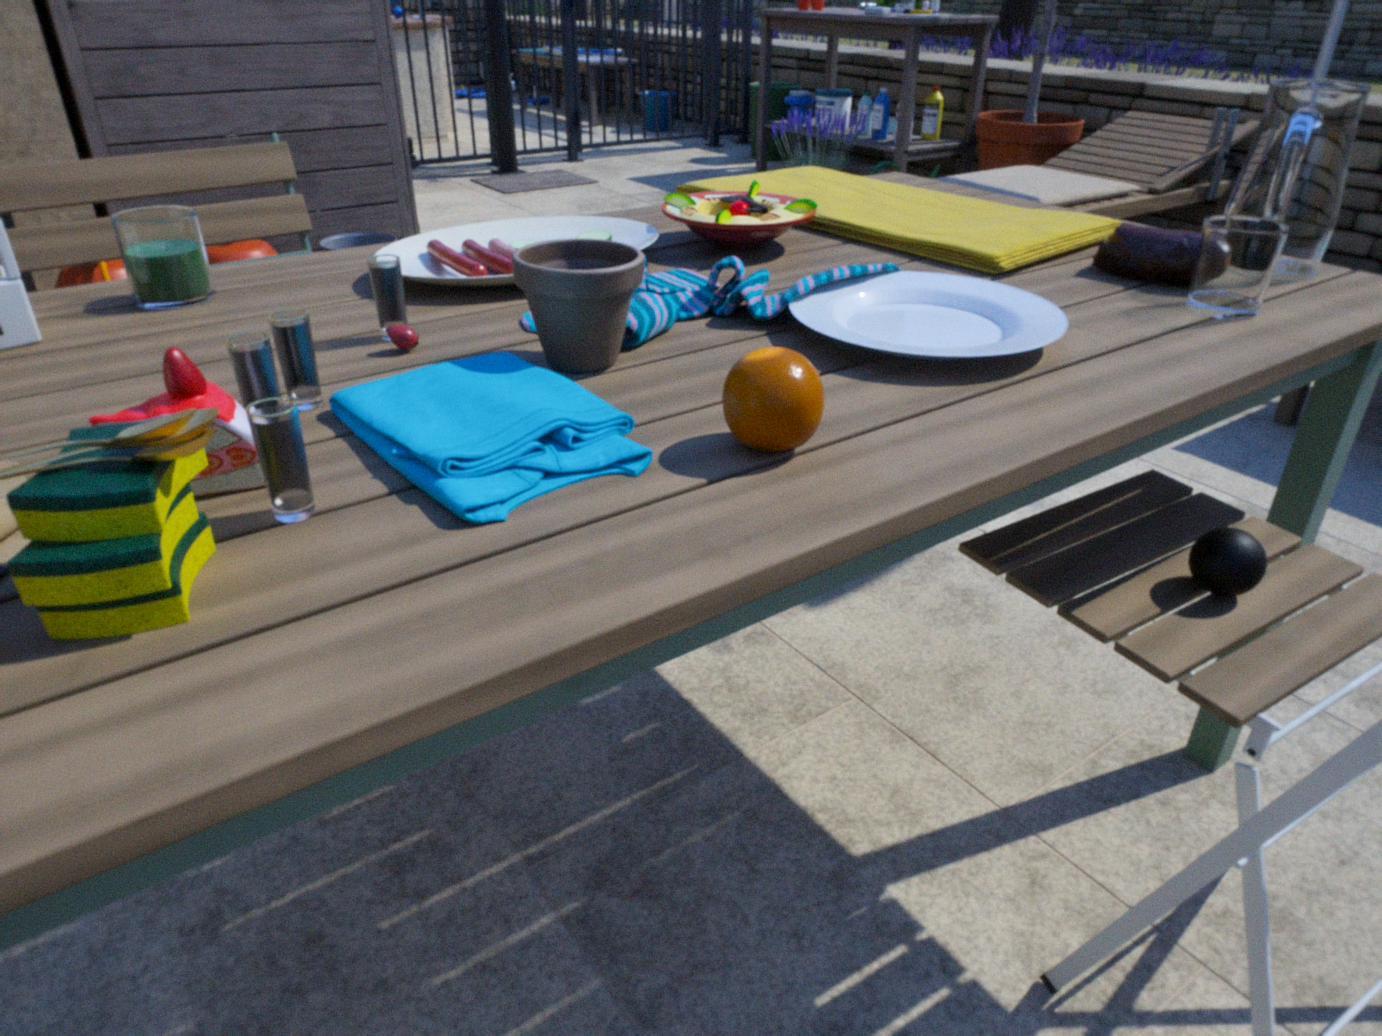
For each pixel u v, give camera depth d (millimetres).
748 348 921
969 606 1839
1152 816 1386
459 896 1255
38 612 506
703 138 6472
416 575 575
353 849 1319
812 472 696
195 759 439
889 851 1326
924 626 1782
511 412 712
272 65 3008
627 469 689
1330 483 1229
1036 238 1214
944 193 1490
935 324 970
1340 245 4020
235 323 968
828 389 833
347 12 3069
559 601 551
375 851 1317
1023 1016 1119
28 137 2690
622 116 7793
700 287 1072
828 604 1840
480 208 4797
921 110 5560
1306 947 1202
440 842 1332
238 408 649
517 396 737
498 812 1380
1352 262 3999
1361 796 1424
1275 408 2697
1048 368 885
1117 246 1135
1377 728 739
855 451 727
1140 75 4716
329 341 925
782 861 1309
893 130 5307
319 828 1351
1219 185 3957
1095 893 1269
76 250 1274
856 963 1176
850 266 1034
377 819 1366
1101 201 3653
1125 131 4265
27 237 1241
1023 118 4654
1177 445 2476
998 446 737
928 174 5651
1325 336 969
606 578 572
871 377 859
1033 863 1311
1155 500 1190
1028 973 1167
